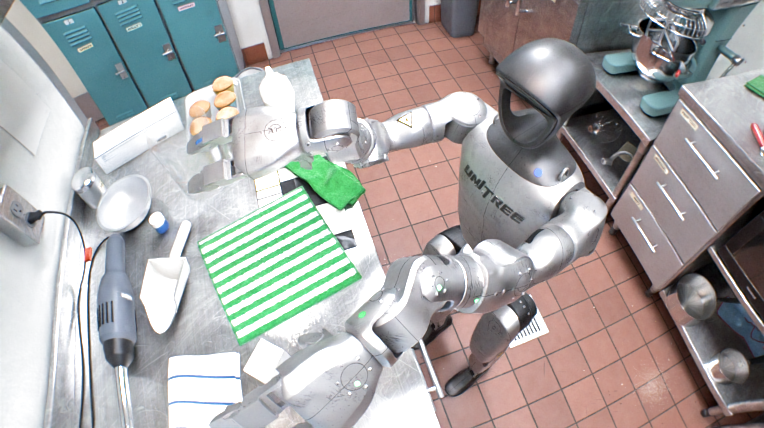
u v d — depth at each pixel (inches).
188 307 29.57
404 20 109.76
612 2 56.74
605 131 75.84
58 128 33.43
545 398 57.02
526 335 62.65
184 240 31.79
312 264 31.14
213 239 32.68
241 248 32.09
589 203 22.01
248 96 42.45
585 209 21.68
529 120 22.96
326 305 29.45
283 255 31.63
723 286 57.20
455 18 100.52
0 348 20.98
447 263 17.25
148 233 33.43
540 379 58.70
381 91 94.65
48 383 23.84
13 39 28.84
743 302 41.67
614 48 66.10
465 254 18.09
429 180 79.89
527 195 24.02
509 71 18.86
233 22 92.07
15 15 68.58
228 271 31.05
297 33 102.86
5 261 23.17
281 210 33.92
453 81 95.85
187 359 26.58
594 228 21.22
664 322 61.60
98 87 74.82
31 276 25.42
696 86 42.34
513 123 22.71
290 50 106.43
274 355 22.18
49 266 28.05
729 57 48.37
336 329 28.45
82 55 67.35
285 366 13.40
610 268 68.00
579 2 55.56
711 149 40.89
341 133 18.38
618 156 72.23
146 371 26.71
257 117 18.70
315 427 13.25
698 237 46.73
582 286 66.55
